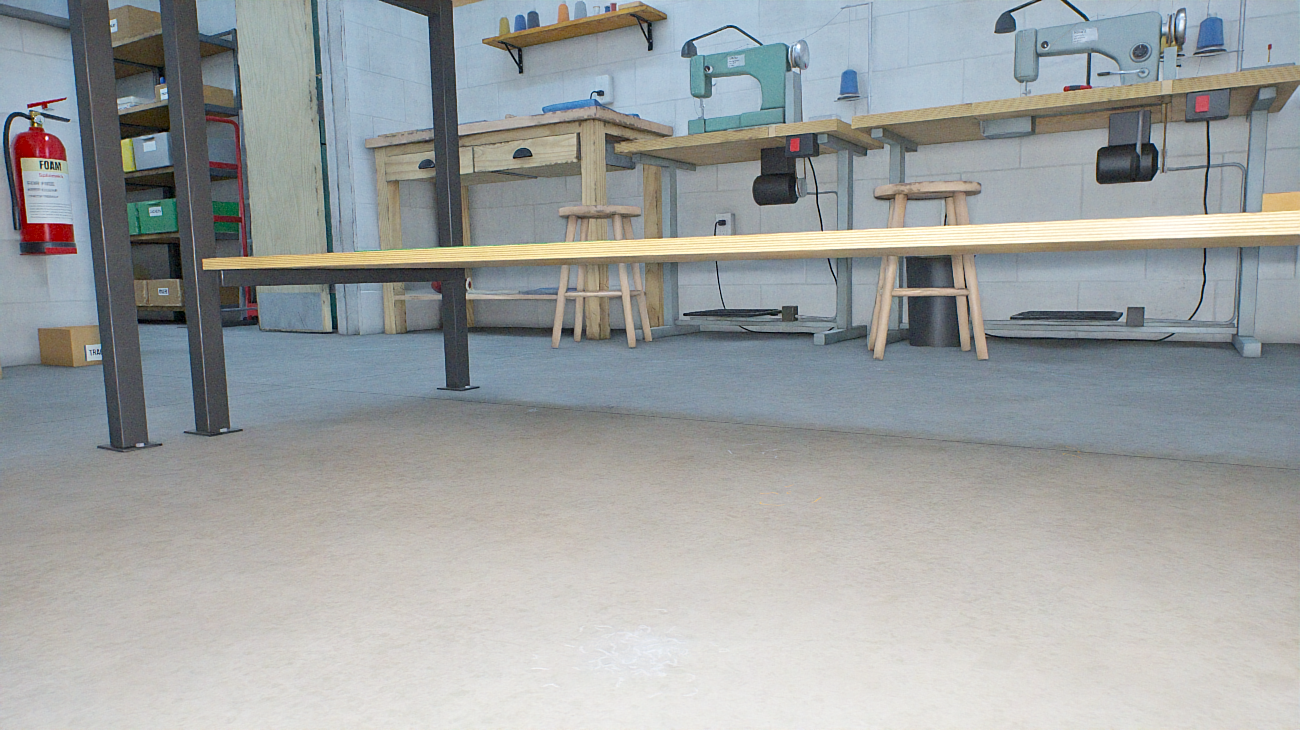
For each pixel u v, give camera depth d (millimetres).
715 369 2280
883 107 3260
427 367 2474
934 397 1713
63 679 564
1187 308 2821
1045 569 732
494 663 575
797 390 1851
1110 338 2948
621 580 725
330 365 2586
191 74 1399
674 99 3720
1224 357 2328
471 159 3592
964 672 549
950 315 2761
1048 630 609
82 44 1264
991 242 780
